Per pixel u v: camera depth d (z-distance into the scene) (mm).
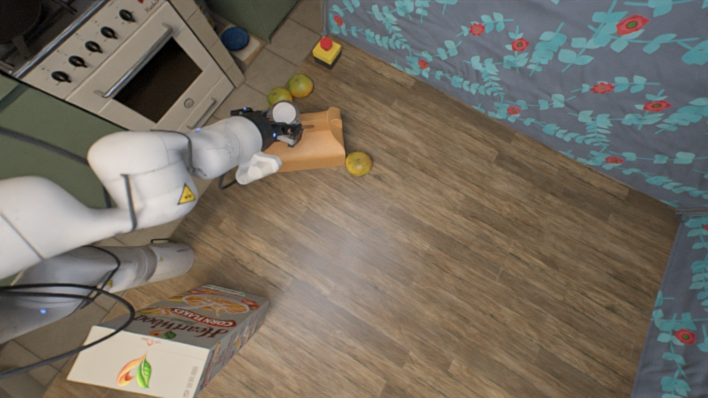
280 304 709
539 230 778
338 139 659
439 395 674
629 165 748
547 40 562
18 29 883
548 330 718
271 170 423
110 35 1019
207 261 727
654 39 478
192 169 293
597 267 760
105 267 460
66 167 1177
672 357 662
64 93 1018
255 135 408
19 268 204
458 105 862
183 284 712
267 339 689
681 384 627
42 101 994
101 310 1515
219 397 658
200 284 714
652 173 735
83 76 1038
